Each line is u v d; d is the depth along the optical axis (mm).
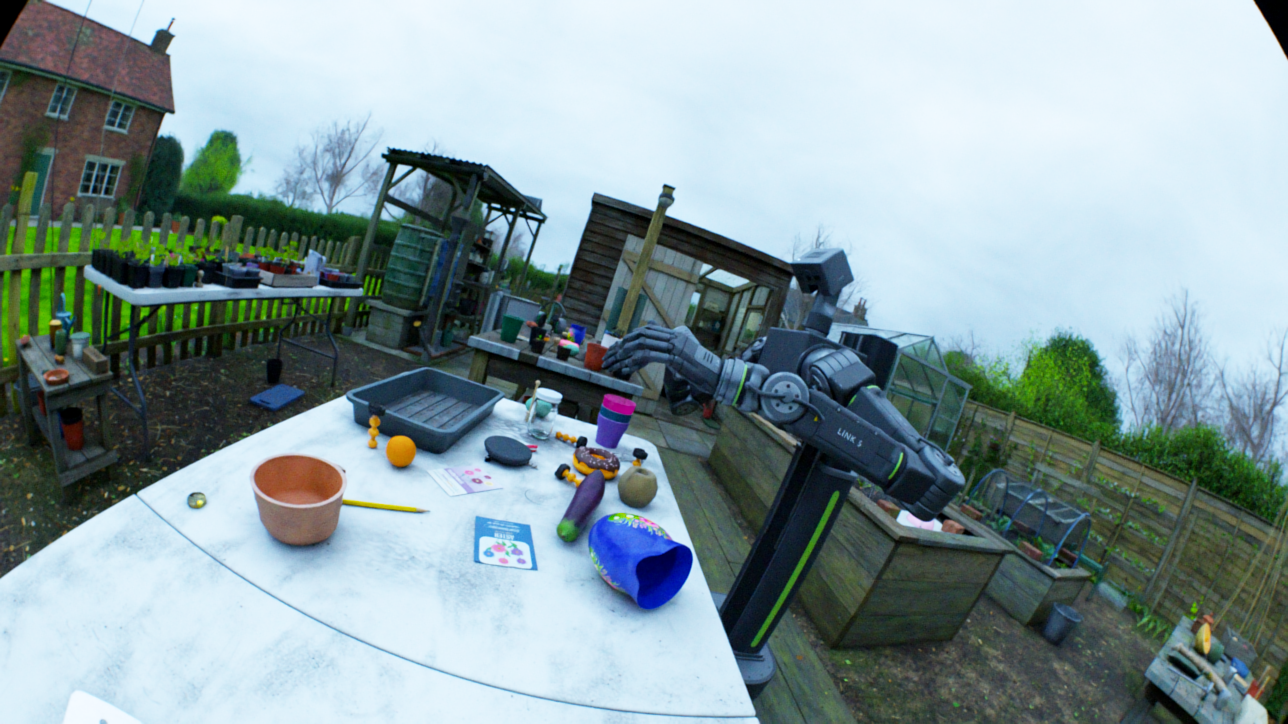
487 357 1672
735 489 3028
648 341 533
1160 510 2113
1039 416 5282
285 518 301
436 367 3907
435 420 820
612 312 3395
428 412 847
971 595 1547
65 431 414
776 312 4837
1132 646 1298
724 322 6893
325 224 10412
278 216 9917
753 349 1180
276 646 209
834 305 948
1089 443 3706
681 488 2944
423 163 3423
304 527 318
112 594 112
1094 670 1136
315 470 397
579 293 4599
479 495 606
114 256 639
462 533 496
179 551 213
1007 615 1939
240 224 1869
